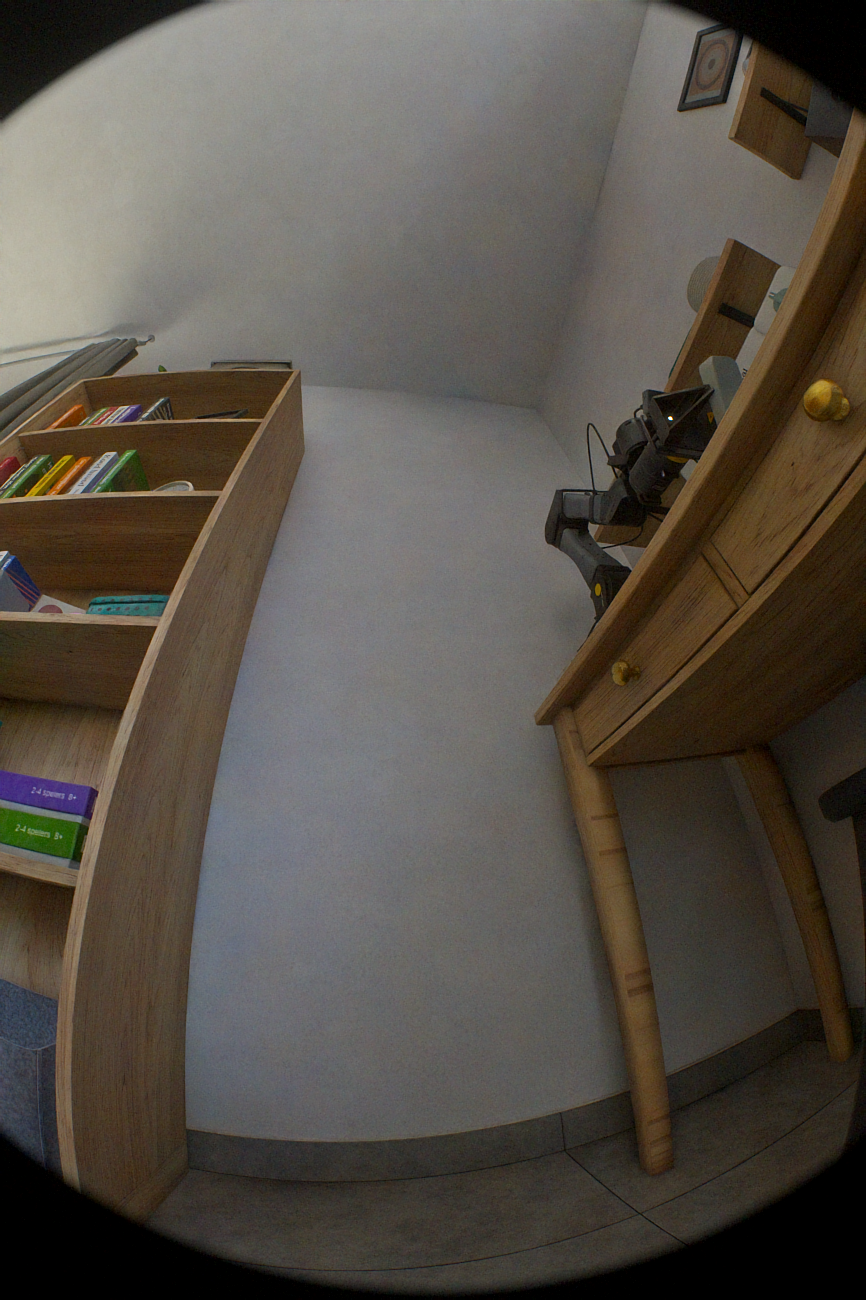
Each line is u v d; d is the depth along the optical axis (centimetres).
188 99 77.2
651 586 45.5
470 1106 40.7
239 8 48.7
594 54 73.3
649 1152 27.0
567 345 166.2
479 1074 44.1
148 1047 30.8
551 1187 27.1
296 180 114.2
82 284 125.7
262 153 103.0
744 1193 14.9
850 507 23.2
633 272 111.4
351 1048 44.9
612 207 115.5
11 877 45.2
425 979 53.0
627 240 111.1
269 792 68.3
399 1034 47.1
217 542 65.9
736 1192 15.7
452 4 58.9
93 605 55.7
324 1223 21.0
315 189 118.3
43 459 78.0
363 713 81.3
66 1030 20.5
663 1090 32.5
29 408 96.6
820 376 23.3
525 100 92.9
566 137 104.4
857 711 53.3
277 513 107.5
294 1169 30.6
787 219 51.8
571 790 62.8
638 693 49.7
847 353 20.4
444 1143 36.1
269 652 86.9
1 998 31.9
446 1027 48.5
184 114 82.0
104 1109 19.3
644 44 63.1
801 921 49.5
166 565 82.5
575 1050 47.0
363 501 127.0
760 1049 44.2
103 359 125.5
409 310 163.4
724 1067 42.9
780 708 53.1
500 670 92.9
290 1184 28.4
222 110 84.9
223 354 168.3
